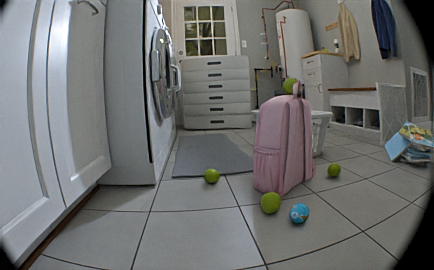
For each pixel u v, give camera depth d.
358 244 0.369
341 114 2.147
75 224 0.552
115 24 0.793
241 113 2.484
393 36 1.180
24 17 0.283
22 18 0.277
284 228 0.531
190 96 2.555
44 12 0.349
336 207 0.581
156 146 0.971
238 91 2.473
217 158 1.308
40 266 0.311
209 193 0.826
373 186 0.650
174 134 2.036
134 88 0.839
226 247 0.480
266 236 0.507
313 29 2.742
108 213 0.654
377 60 1.571
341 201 0.610
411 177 0.602
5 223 0.219
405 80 1.218
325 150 1.291
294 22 2.527
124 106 0.845
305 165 0.819
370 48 1.639
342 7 1.870
